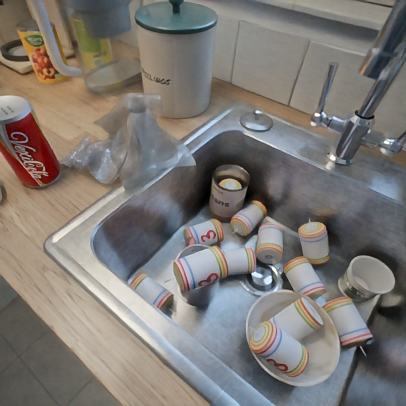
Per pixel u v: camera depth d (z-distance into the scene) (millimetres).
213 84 639
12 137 348
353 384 408
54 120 535
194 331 467
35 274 338
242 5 524
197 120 547
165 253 558
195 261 382
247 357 445
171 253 559
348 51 460
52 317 307
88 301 319
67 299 320
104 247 410
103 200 408
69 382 1059
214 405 258
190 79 489
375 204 449
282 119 551
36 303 316
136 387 268
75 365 1095
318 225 510
